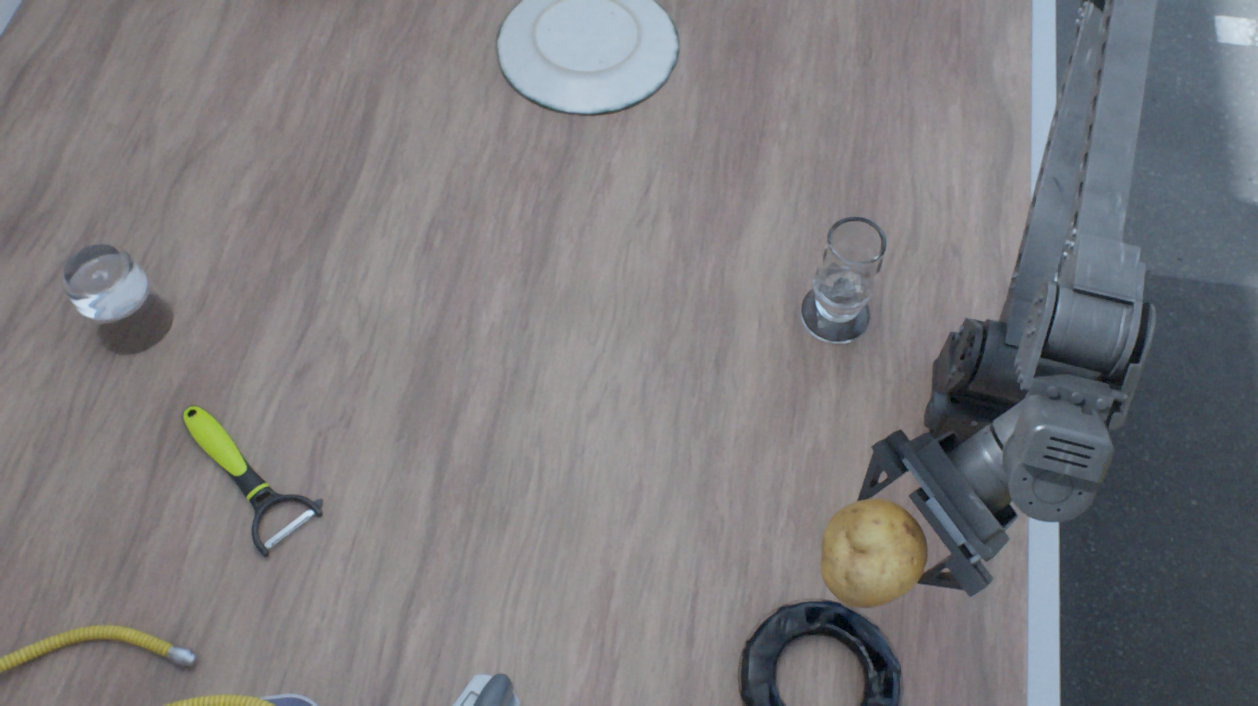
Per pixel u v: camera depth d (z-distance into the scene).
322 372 1.195
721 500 1.134
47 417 1.164
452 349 1.211
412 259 1.266
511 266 1.264
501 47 1.413
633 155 1.342
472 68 1.403
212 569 1.090
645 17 1.432
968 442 0.868
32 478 1.132
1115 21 0.904
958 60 1.425
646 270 1.264
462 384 1.191
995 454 0.843
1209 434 2.021
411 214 1.295
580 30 1.411
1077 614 1.858
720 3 1.465
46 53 1.402
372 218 1.292
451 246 1.275
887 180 1.331
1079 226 0.832
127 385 1.183
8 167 1.317
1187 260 2.202
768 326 1.232
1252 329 2.128
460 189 1.314
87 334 1.212
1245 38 2.487
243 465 1.127
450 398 1.183
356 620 1.069
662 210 1.305
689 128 1.364
